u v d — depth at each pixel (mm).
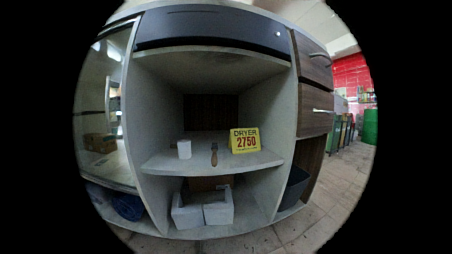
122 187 191
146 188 217
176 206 295
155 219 209
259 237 302
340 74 2316
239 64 268
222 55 220
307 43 216
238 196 505
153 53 173
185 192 515
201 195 506
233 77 387
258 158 307
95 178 162
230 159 307
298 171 428
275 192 311
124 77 156
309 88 231
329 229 202
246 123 648
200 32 165
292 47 225
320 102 248
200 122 782
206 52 203
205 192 535
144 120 251
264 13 187
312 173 359
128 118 179
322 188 505
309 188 356
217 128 812
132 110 194
